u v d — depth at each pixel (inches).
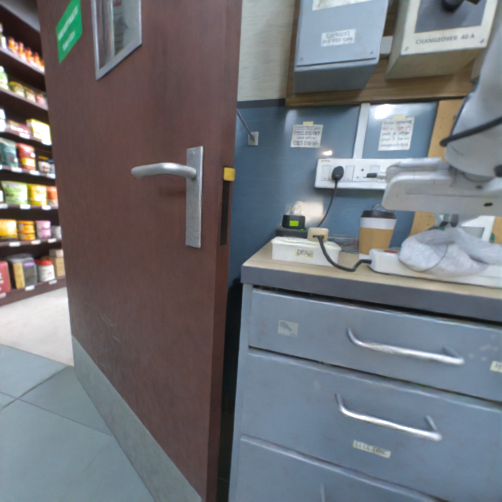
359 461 13.82
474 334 10.95
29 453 29.85
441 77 22.08
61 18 26.22
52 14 28.03
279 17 25.45
